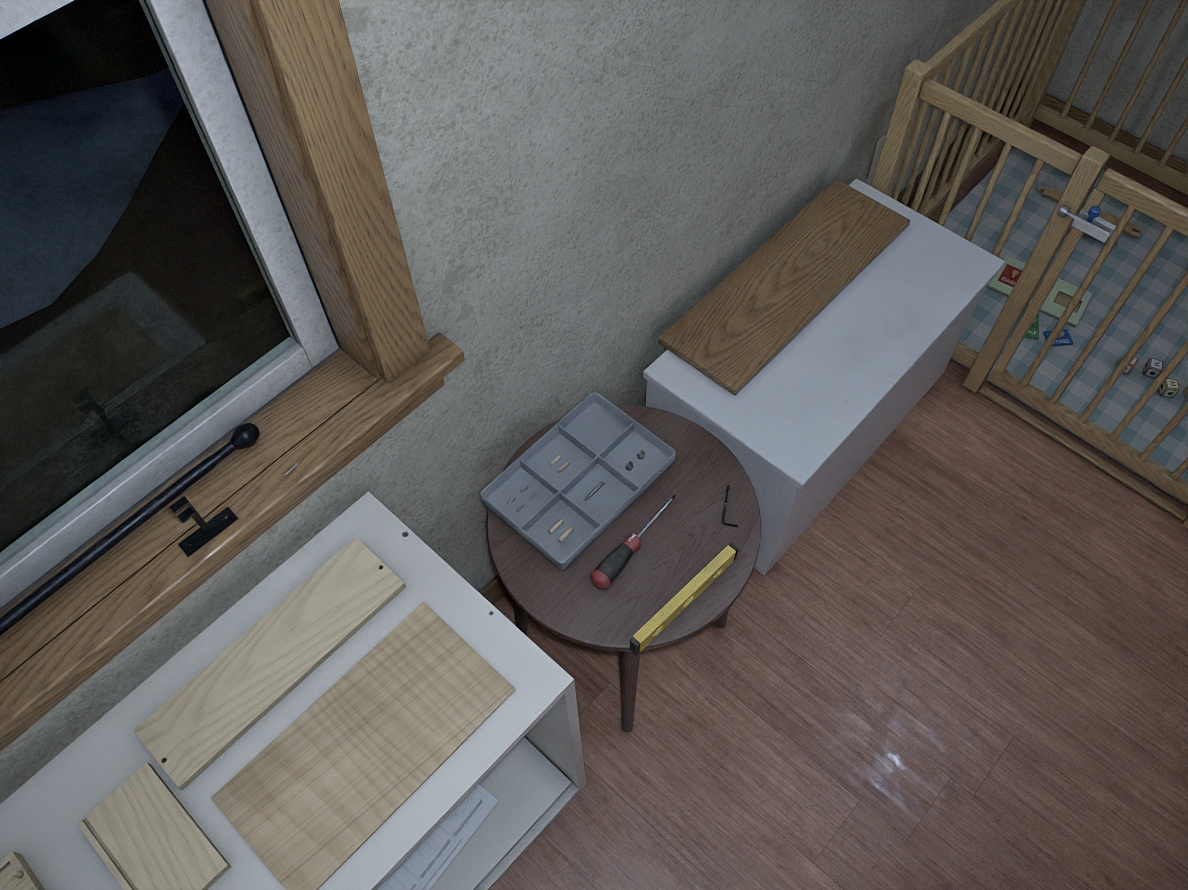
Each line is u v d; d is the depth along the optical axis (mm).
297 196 973
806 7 1498
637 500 1533
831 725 1820
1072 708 1824
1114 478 2106
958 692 1848
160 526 1103
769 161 1742
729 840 1709
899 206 1974
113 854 1033
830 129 1875
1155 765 1759
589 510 1521
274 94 840
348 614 1188
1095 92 2617
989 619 1930
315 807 1068
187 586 1082
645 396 1964
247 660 1157
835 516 2069
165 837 1043
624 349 1745
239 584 1247
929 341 1775
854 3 1621
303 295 1132
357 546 1240
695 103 1413
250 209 993
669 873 1681
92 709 1158
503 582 1460
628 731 1817
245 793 1078
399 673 1154
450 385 1359
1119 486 2094
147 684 1155
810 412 1692
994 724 1812
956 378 2267
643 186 1443
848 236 1904
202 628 1240
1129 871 1657
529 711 1129
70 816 1068
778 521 1779
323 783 1083
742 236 1855
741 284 1838
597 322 1596
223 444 1165
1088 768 1760
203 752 1095
